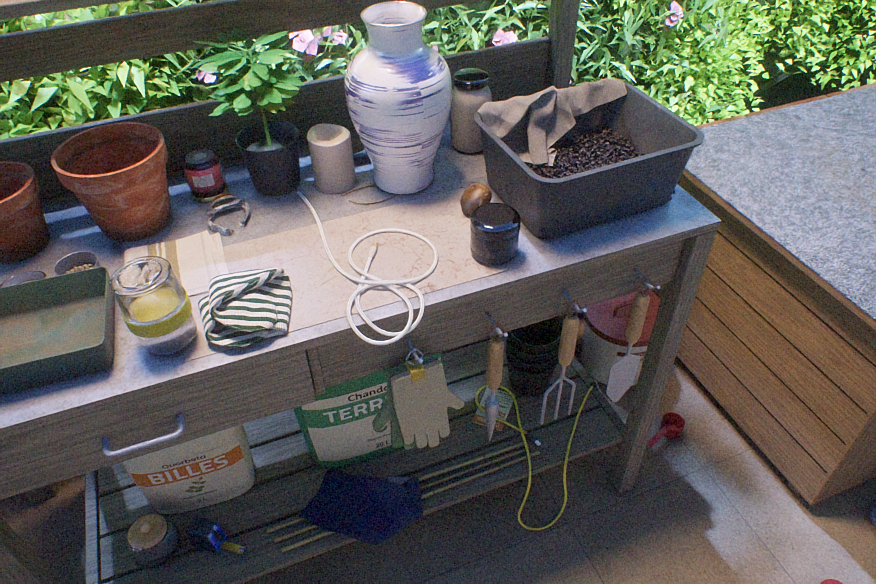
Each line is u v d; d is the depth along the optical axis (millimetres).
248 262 1068
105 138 1126
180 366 909
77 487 1728
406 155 1121
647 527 1610
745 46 2257
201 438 1332
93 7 1720
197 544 1377
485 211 1028
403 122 1062
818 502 1647
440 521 1635
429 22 1986
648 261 1157
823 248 1393
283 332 944
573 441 1562
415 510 1409
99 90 1654
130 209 1066
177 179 1255
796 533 1589
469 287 1013
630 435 1536
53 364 864
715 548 1567
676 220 1124
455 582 1523
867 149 1675
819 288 1396
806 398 1514
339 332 957
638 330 1195
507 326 1126
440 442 1569
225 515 1443
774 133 1743
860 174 1593
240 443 1390
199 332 954
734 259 1615
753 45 2280
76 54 1090
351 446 1484
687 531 1600
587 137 1242
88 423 898
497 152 1108
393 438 1150
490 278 1027
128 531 1421
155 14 1096
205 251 1084
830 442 1480
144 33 1108
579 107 1206
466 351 1779
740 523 1611
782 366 1559
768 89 3270
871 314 1248
